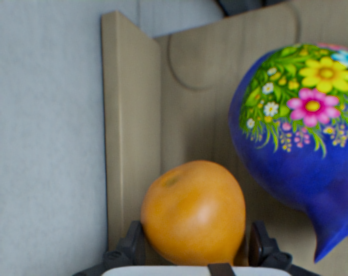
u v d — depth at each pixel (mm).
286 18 311
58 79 283
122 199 329
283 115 229
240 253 239
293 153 230
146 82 347
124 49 314
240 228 225
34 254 275
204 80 349
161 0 398
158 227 215
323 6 298
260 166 255
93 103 318
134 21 359
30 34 259
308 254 327
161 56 366
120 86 314
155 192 220
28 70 259
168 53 362
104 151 335
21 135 258
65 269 304
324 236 230
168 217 209
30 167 266
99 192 333
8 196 252
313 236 323
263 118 239
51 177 283
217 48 339
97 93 321
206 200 204
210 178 209
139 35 331
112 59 312
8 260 256
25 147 261
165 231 212
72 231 308
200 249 215
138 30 330
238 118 259
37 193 273
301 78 226
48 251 287
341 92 215
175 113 367
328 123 217
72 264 311
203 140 358
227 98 341
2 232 250
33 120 265
